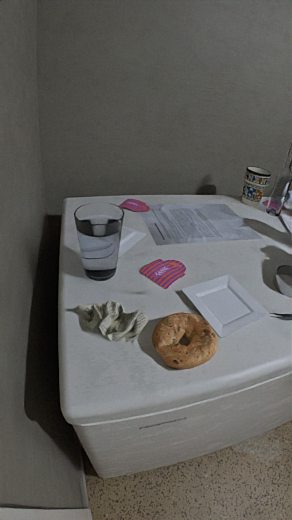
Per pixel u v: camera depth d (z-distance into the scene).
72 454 0.698
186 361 0.308
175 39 0.599
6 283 0.335
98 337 0.354
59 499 0.377
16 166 0.419
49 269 0.824
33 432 0.340
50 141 0.717
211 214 0.709
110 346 0.344
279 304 0.431
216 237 0.606
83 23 0.527
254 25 0.589
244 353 0.344
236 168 0.915
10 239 0.372
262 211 0.770
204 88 0.709
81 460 0.798
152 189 0.900
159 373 0.315
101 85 0.649
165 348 0.322
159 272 0.472
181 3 0.529
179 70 0.661
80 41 0.557
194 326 0.350
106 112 0.703
